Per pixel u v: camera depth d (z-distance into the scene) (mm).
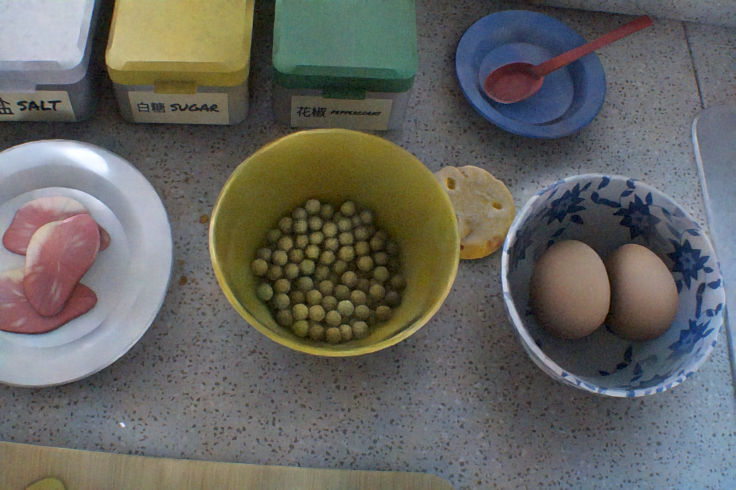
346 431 478
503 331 511
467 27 600
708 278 473
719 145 579
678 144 579
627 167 567
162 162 534
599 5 612
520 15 585
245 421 475
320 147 485
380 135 557
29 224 496
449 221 465
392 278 491
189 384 480
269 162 477
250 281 482
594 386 433
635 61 605
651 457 488
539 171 558
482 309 516
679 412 501
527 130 547
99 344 466
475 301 517
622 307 462
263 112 555
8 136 531
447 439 482
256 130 550
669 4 608
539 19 586
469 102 550
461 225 517
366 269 492
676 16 620
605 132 576
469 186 529
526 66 572
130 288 487
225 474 438
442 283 454
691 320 479
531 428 489
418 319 442
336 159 493
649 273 463
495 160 558
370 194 504
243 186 471
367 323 487
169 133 543
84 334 476
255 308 468
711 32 626
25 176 505
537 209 480
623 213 502
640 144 575
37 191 509
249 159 466
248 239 487
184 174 532
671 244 495
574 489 476
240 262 477
